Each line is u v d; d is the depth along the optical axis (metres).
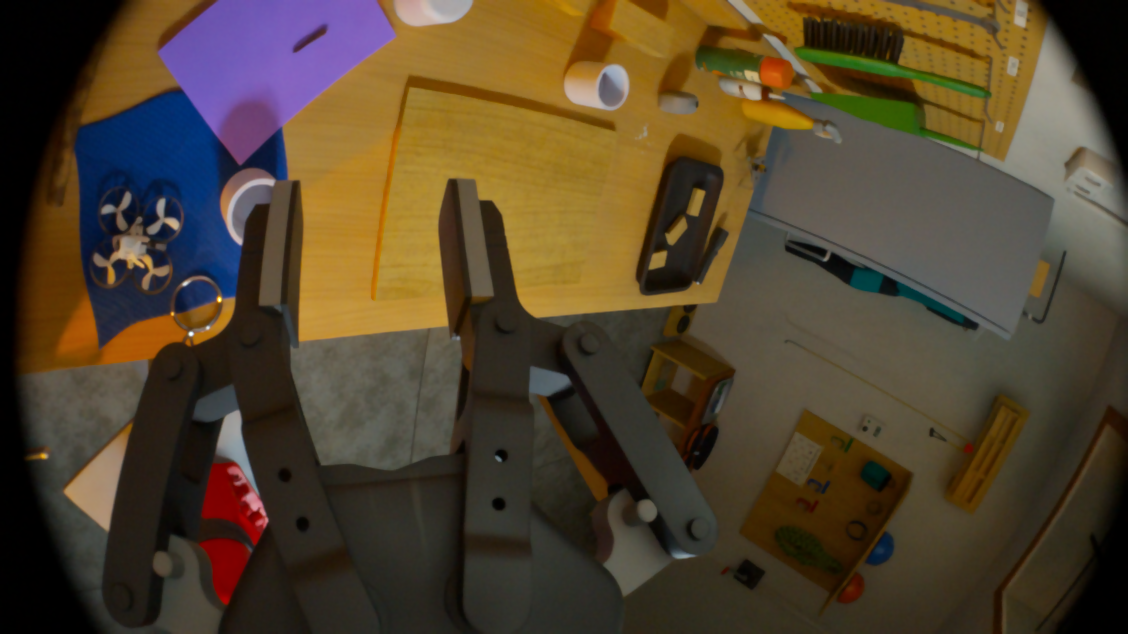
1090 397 1.591
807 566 2.870
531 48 0.635
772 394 3.019
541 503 3.067
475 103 0.608
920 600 2.330
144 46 0.284
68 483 0.383
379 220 0.601
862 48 0.563
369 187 0.570
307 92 0.444
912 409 2.413
